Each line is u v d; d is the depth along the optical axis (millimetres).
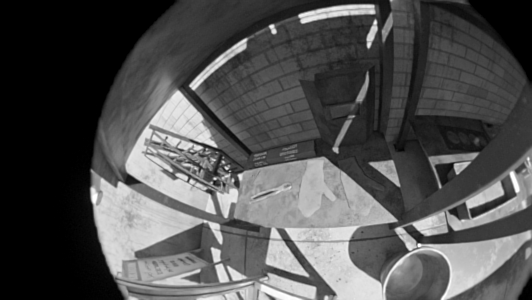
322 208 499
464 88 317
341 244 609
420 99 476
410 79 396
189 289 182
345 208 477
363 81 319
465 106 407
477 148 353
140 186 146
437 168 393
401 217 407
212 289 262
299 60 371
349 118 449
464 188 118
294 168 616
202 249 764
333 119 456
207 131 638
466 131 406
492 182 68
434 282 295
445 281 242
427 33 157
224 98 469
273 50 320
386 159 519
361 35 270
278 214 532
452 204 148
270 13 140
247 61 338
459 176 128
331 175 551
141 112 76
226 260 661
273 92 494
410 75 379
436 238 355
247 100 510
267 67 381
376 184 479
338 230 645
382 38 216
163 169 560
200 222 873
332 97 376
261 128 689
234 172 1020
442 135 440
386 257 523
